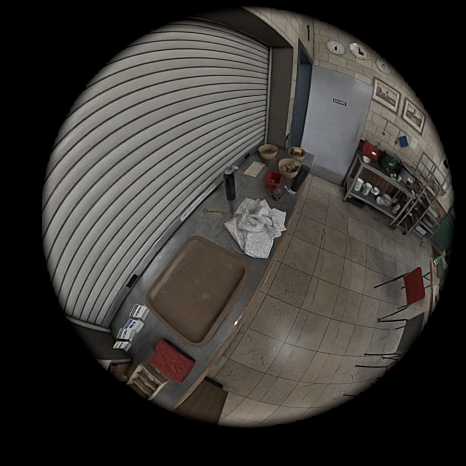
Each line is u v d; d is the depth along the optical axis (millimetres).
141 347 338
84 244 260
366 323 970
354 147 1809
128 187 413
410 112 649
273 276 1477
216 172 921
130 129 314
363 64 668
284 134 1264
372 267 1426
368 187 1824
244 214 758
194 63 344
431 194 1068
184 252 655
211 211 849
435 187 912
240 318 501
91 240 292
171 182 614
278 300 1309
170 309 483
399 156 1363
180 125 511
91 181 250
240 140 1011
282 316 1199
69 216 186
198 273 601
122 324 385
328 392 462
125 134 306
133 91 233
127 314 431
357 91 1096
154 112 363
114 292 413
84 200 240
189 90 432
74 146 137
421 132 677
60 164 104
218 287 566
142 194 485
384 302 1067
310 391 547
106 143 253
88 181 238
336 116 1628
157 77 269
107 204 340
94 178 258
